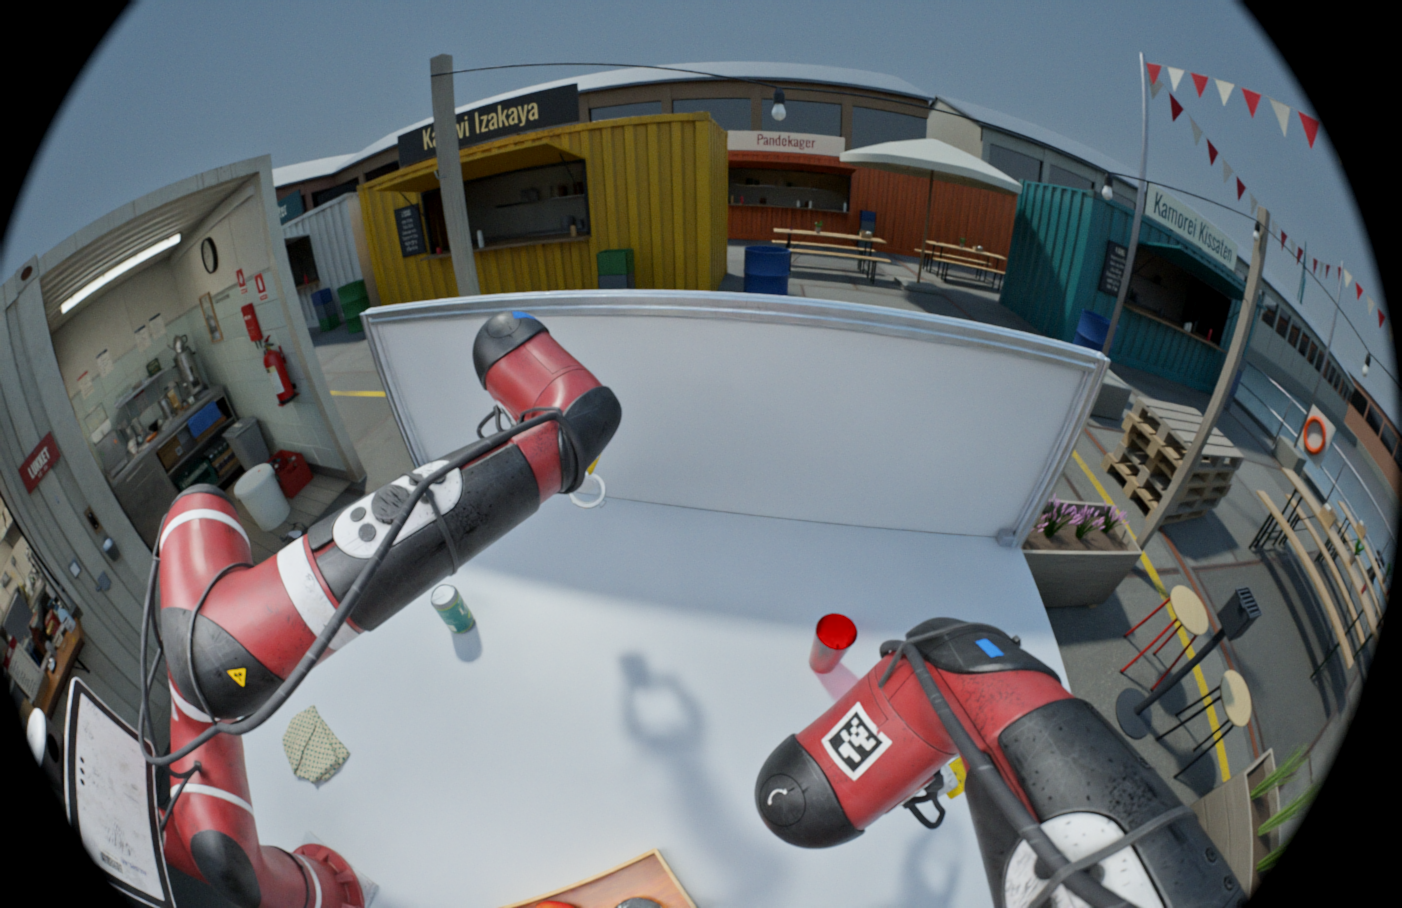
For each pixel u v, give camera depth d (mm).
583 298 832
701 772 611
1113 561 1428
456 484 291
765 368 887
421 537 267
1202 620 921
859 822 193
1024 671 149
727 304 784
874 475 982
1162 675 1149
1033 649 716
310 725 566
